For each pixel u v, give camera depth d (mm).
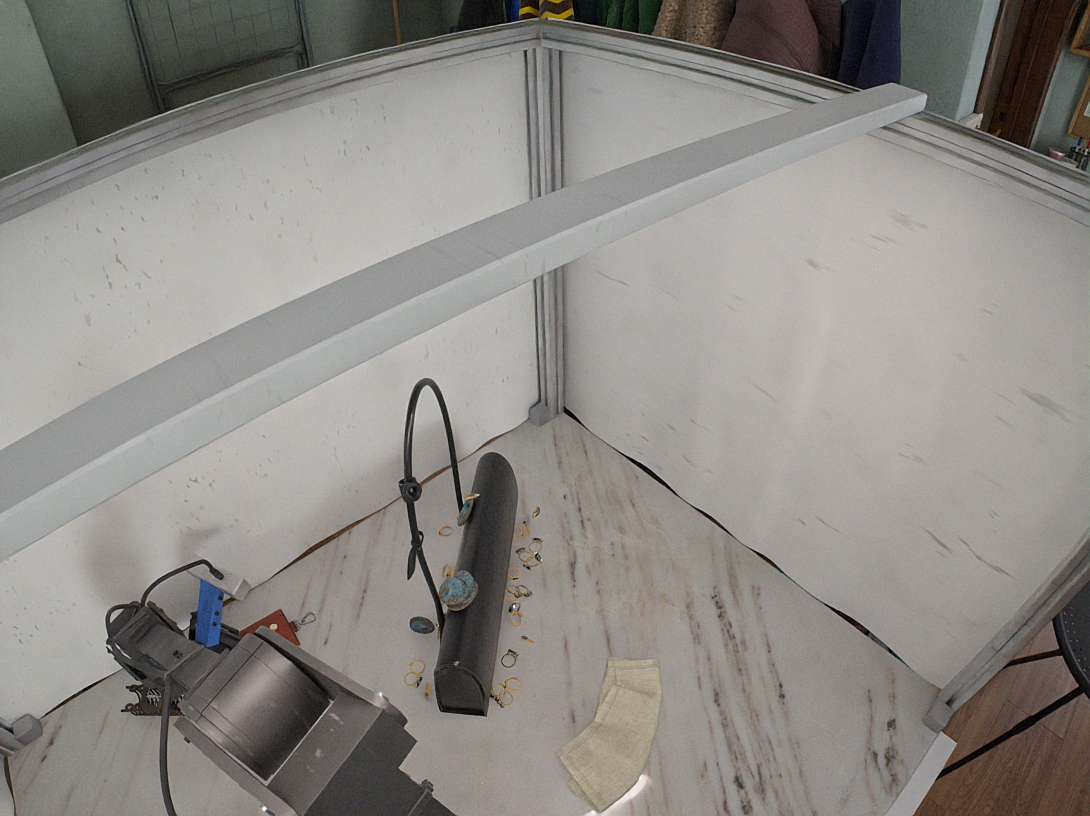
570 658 833
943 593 696
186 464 739
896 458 673
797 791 679
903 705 745
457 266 243
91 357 597
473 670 706
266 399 204
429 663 830
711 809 673
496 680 811
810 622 853
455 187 818
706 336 824
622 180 301
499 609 826
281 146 632
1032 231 452
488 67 750
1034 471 540
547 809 684
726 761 717
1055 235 438
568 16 1158
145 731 735
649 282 865
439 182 794
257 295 708
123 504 705
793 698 771
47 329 549
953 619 693
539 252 257
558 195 289
